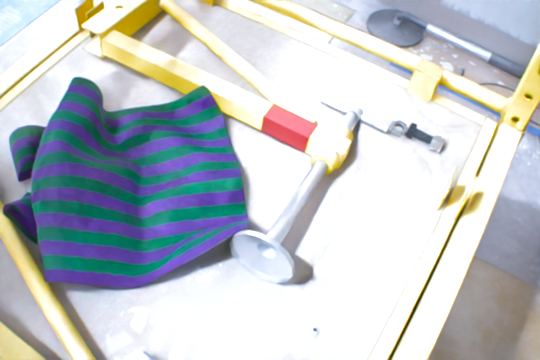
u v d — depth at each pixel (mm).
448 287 666
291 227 704
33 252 654
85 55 862
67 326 571
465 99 1951
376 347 616
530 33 1959
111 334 603
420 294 695
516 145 813
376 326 632
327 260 679
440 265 684
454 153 795
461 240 707
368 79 872
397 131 801
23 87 812
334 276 667
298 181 746
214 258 670
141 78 839
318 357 606
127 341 600
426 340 624
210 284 650
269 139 785
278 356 604
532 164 1797
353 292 656
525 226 1647
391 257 688
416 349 617
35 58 850
